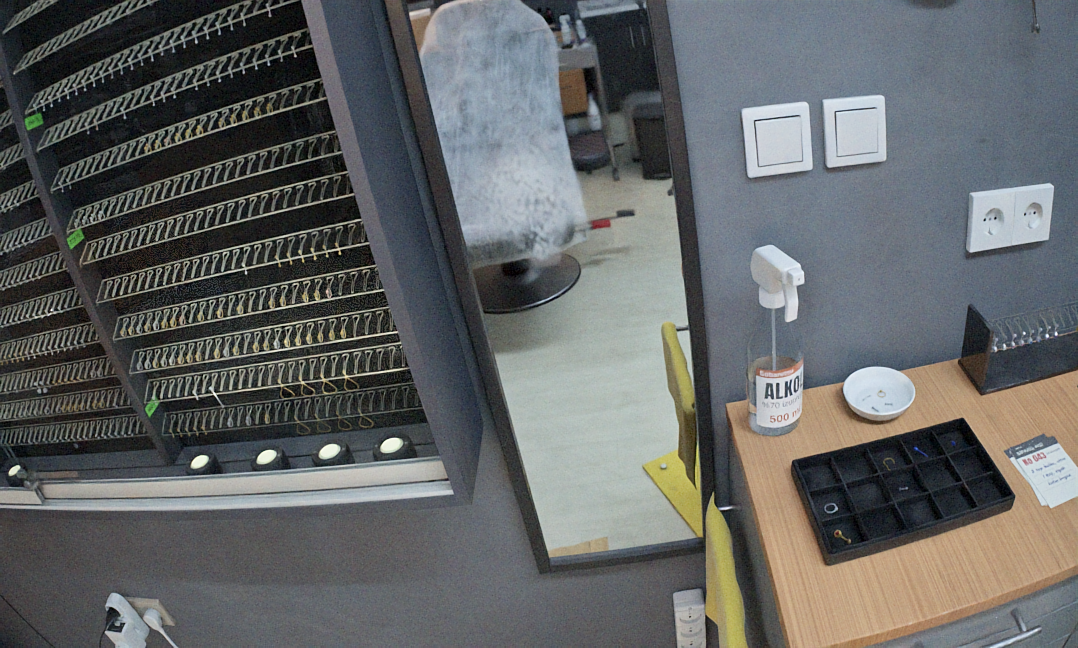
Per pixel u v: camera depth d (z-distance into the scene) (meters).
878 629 0.560
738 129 0.757
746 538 0.853
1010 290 0.836
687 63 0.724
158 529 1.143
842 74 0.716
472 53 0.718
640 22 0.694
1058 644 0.629
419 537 1.095
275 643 1.301
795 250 0.827
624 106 0.740
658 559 1.072
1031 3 0.639
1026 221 0.782
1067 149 0.726
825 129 0.743
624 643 1.229
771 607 0.688
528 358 0.902
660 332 0.877
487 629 1.217
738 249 0.830
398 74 0.742
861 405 0.835
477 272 0.845
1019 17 0.651
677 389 0.918
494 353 0.901
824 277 0.843
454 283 0.867
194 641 1.339
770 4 0.684
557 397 0.931
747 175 0.784
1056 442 0.674
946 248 0.812
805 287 0.851
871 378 0.864
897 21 0.677
